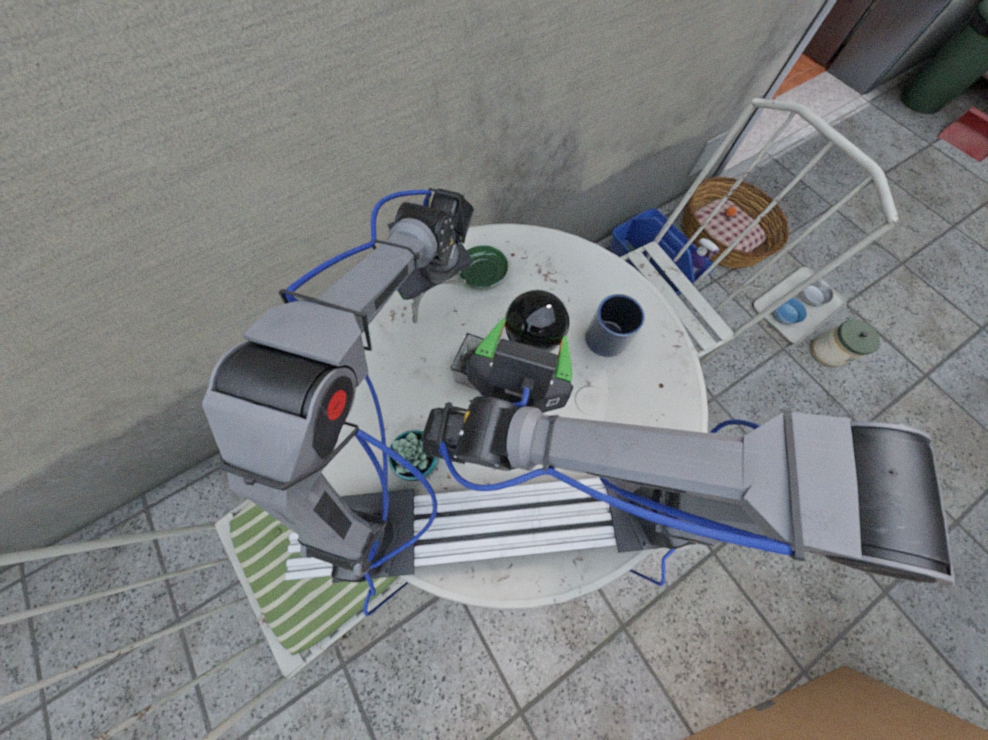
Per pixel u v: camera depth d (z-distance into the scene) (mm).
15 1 410
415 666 1150
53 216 575
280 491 278
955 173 1907
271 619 787
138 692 1124
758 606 1213
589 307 787
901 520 202
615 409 708
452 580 603
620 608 1209
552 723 1102
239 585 1227
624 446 277
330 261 354
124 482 1214
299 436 255
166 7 472
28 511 1073
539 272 818
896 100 2106
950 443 1408
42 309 671
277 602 794
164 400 1018
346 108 682
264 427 258
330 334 288
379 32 617
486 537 622
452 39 688
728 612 1207
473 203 1070
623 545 590
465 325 770
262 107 611
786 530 216
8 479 939
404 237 415
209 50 524
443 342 756
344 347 281
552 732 1095
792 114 760
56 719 1099
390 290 367
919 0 1784
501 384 410
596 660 1158
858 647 1174
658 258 1169
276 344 276
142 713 558
